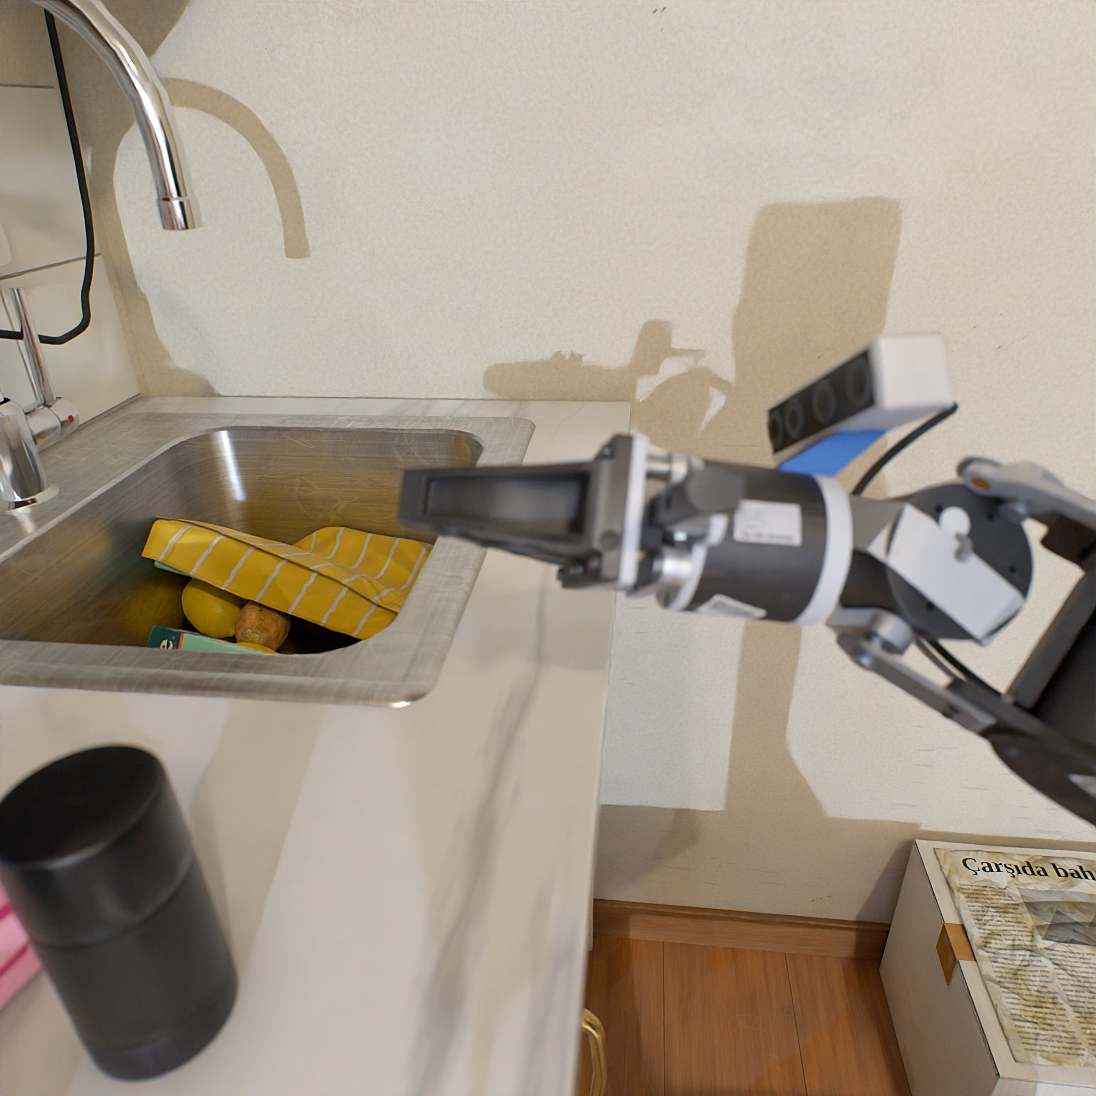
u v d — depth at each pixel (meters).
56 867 0.207
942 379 0.255
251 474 0.821
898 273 0.773
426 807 0.351
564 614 0.485
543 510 0.262
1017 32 0.673
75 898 0.213
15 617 0.577
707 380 0.845
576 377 0.861
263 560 0.701
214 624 0.752
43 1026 0.269
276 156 0.791
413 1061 0.256
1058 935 0.947
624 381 0.856
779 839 1.147
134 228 0.842
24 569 0.587
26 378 0.741
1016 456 0.844
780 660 1.002
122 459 0.729
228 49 0.751
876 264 0.772
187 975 0.246
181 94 0.774
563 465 0.245
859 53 0.693
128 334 0.891
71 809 0.222
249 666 0.442
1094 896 0.993
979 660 0.967
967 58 0.686
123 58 0.477
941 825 1.098
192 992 0.249
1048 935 0.946
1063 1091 0.813
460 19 0.717
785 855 1.161
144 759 0.239
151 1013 0.240
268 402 0.878
